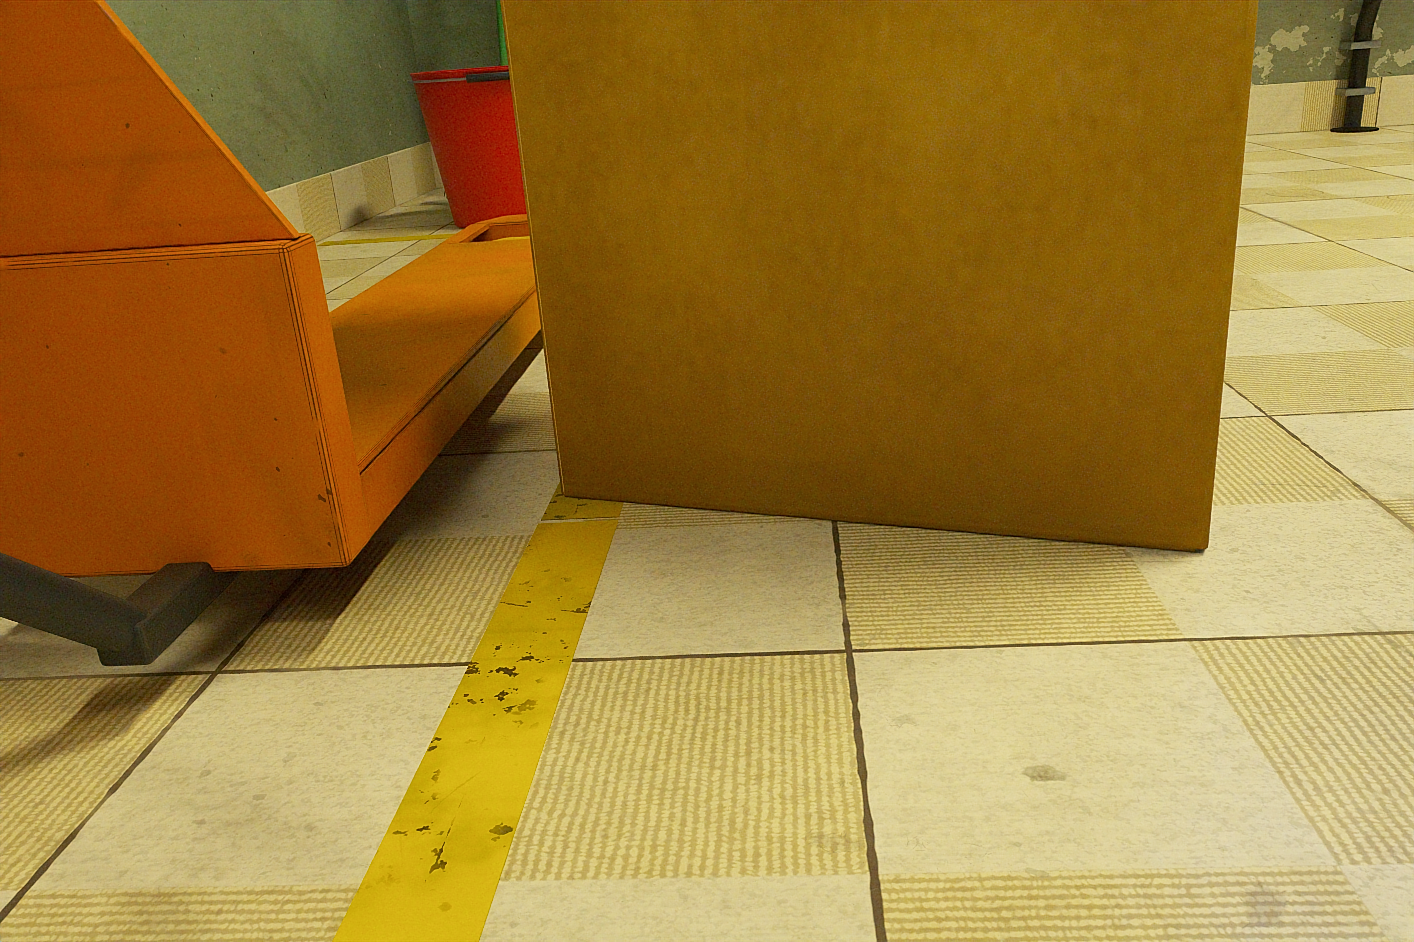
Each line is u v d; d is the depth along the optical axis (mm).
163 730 512
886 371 631
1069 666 509
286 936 385
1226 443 753
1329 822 402
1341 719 458
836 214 610
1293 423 779
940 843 406
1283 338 974
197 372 519
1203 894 374
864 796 433
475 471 803
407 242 1840
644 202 648
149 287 506
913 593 585
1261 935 355
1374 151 2061
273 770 477
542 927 380
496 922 384
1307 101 2414
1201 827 404
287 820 444
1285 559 592
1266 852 390
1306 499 660
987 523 641
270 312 507
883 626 555
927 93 571
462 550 676
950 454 634
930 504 649
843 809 427
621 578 625
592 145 647
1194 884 378
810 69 588
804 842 411
